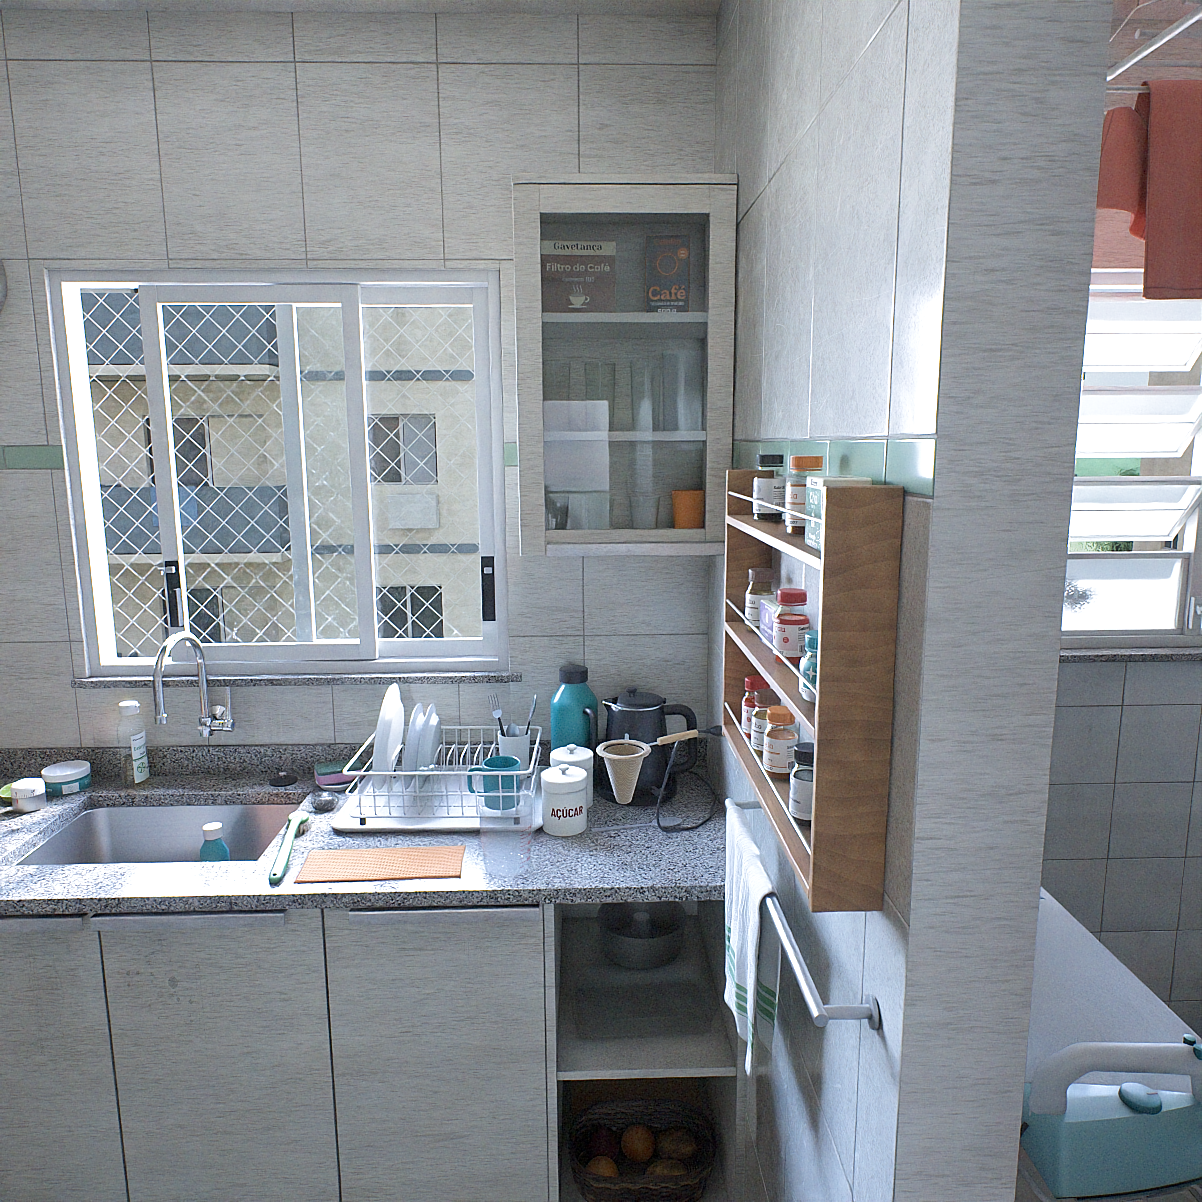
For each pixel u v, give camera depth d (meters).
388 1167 1.670
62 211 1.904
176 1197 1.667
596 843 1.734
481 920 1.555
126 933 1.575
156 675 1.794
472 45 1.875
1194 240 1.589
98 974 1.587
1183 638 2.189
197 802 2.002
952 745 0.795
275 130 1.891
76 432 1.996
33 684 2.075
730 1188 1.749
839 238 1.016
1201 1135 0.953
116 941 1.577
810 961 1.180
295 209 1.919
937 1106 0.857
